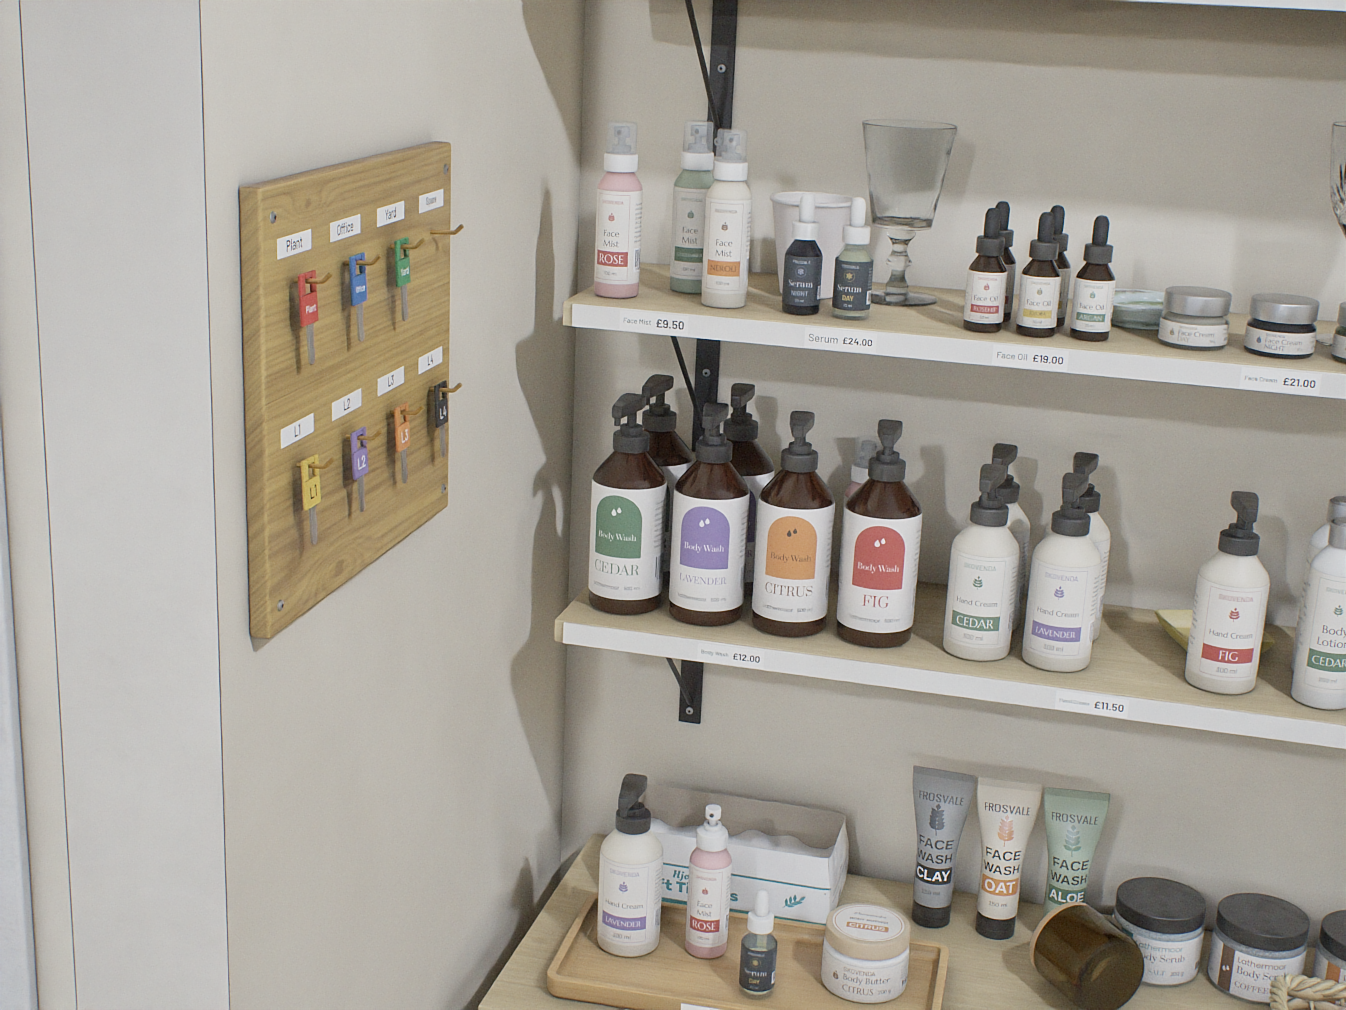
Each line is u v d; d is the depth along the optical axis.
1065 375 1.777
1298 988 1.672
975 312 1.569
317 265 1.234
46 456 1.187
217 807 1.227
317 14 1.228
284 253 1.183
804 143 1.780
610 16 1.793
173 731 1.220
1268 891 1.866
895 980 1.703
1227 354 1.530
